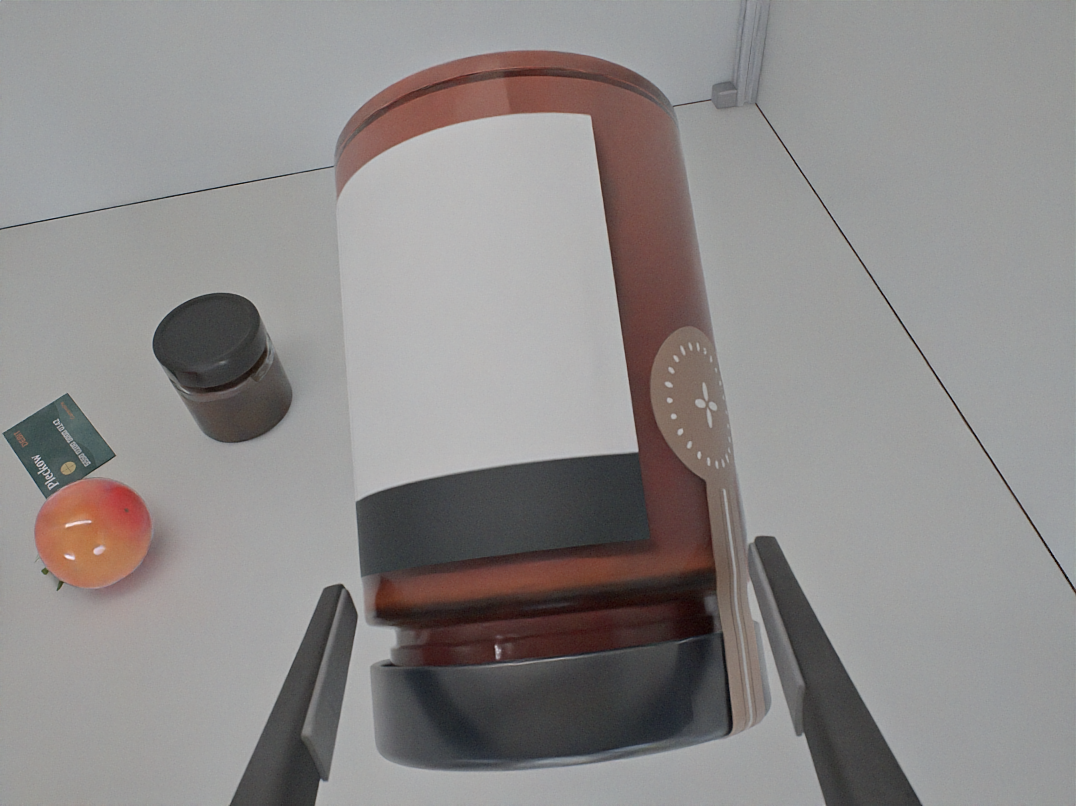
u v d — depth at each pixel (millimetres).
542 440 135
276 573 543
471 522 134
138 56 698
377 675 147
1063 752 441
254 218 772
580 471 134
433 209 146
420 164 149
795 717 118
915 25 543
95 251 760
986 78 486
